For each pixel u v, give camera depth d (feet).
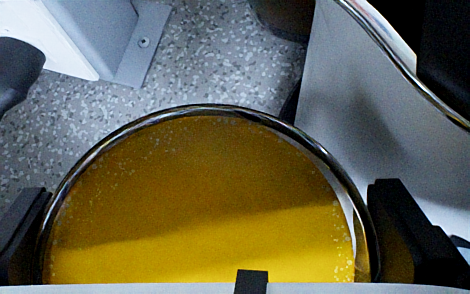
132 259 0.479
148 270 0.480
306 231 0.488
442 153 0.429
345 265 0.490
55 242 0.474
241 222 0.484
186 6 1.274
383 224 0.443
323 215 0.488
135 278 0.479
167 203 0.480
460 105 0.372
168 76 1.226
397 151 0.481
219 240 0.483
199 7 1.265
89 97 1.253
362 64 0.465
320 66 0.582
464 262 0.405
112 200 0.478
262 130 0.482
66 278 0.476
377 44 0.420
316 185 0.487
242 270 0.293
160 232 0.480
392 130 0.468
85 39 1.084
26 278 0.440
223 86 1.189
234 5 1.247
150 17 1.271
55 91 1.278
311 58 0.623
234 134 0.483
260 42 1.203
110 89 1.248
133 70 1.237
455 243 0.523
